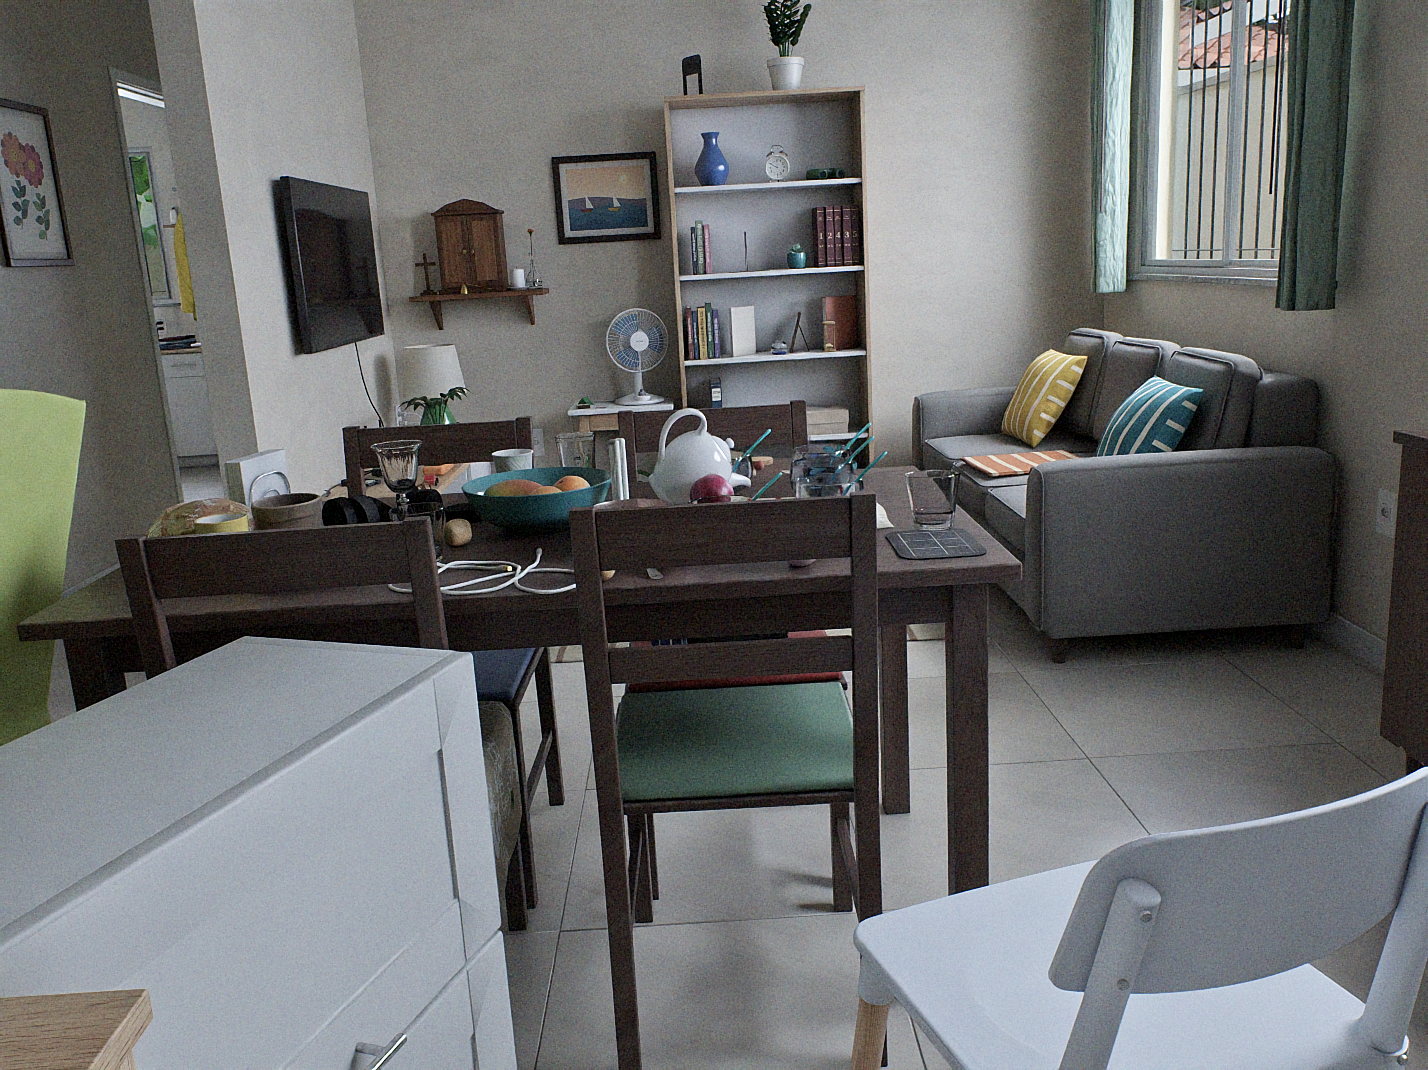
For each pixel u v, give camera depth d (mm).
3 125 4295
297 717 1266
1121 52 4561
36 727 2256
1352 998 1202
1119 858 926
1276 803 2543
